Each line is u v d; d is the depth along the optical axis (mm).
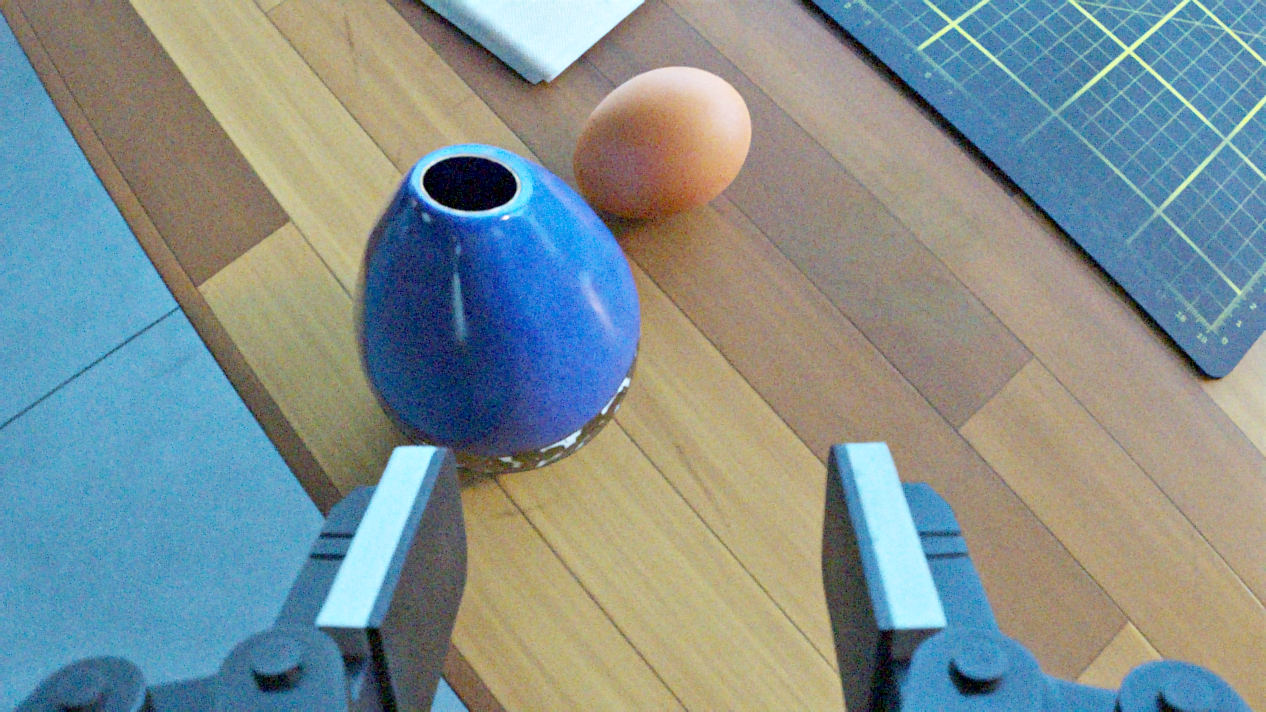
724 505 284
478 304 207
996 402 296
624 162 285
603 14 344
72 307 1126
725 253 314
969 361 301
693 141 282
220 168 325
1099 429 293
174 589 1004
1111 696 87
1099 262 311
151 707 87
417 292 207
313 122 332
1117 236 315
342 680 87
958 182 325
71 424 1071
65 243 1158
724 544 280
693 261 313
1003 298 309
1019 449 290
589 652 269
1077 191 321
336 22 349
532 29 340
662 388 297
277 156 327
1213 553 278
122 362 1100
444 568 123
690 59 342
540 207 207
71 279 1139
